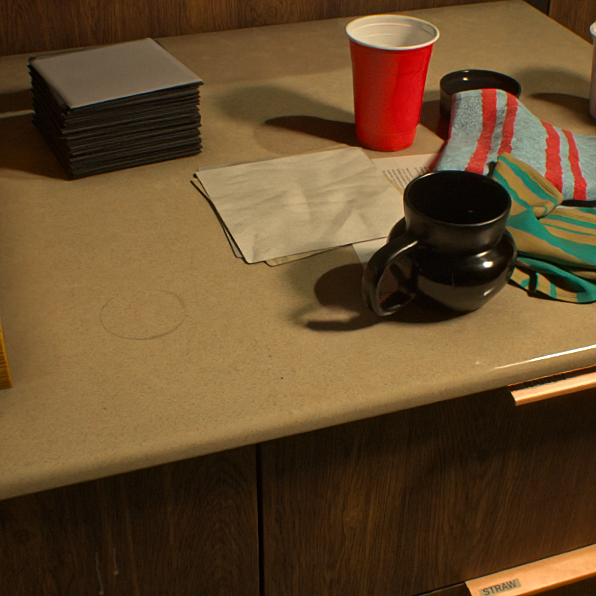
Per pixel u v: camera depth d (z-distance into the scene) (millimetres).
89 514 731
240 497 773
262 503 786
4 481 661
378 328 797
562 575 951
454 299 784
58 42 1275
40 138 1070
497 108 1050
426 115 1124
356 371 753
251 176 996
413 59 981
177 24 1313
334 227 917
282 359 764
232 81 1198
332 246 891
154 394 729
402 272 792
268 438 716
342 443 776
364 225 920
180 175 1003
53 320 802
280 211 940
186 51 1276
